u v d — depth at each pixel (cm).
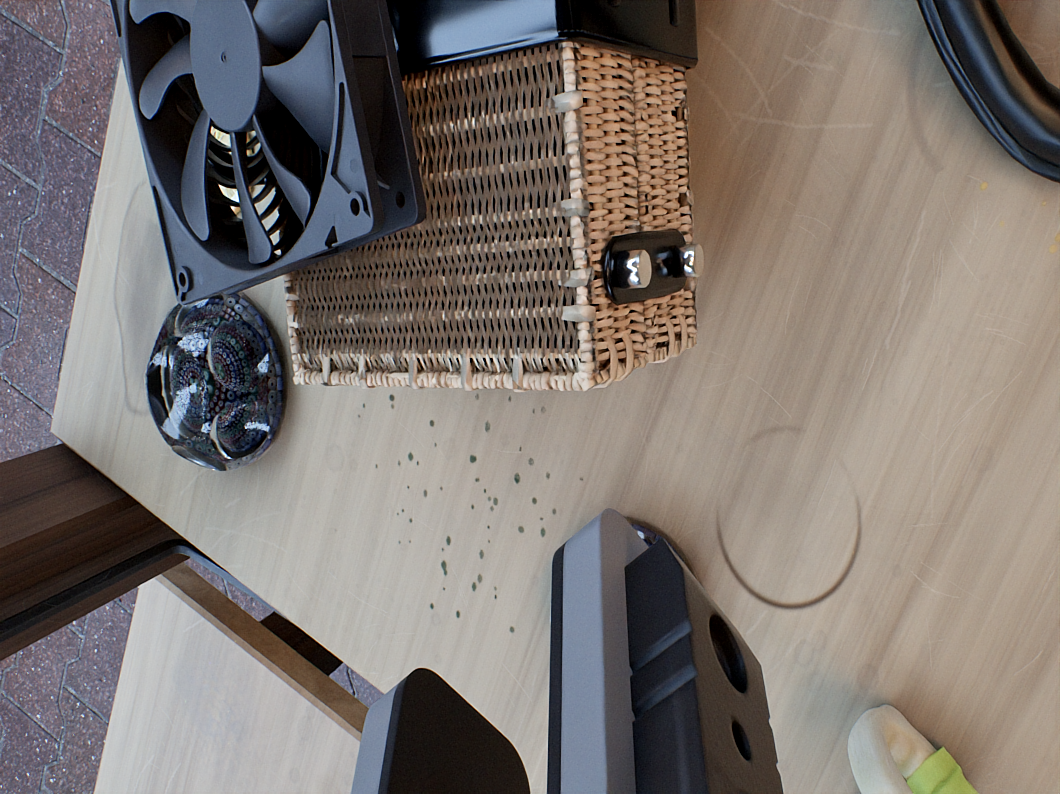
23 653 174.0
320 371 35.0
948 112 35.8
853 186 37.2
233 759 63.8
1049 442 36.4
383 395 44.9
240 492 48.1
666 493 41.3
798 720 41.0
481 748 10.7
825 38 36.7
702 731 7.2
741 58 37.8
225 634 62.5
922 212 36.6
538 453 42.9
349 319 33.6
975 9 32.3
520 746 45.4
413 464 44.9
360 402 45.3
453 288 30.9
